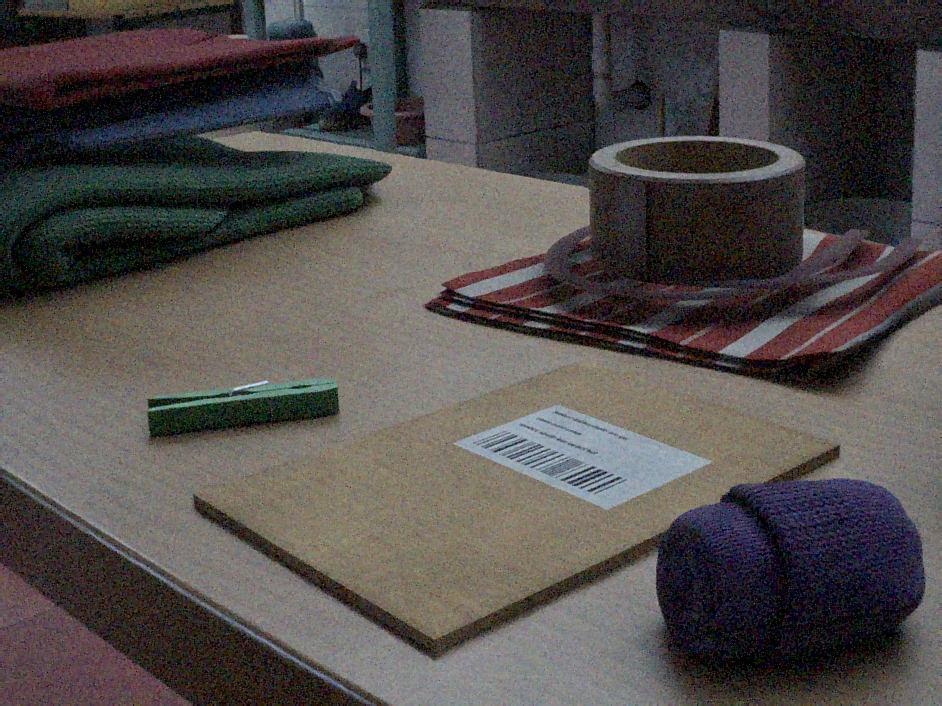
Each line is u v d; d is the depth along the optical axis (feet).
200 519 1.470
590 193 2.118
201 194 2.471
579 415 1.670
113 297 2.261
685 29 10.489
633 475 1.503
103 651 5.946
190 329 2.084
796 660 1.162
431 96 10.710
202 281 2.326
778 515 1.141
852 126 9.265
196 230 2.443
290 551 1.365
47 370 1.935
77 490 1.548
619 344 1.931
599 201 2.075
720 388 1.771
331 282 2.286
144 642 1.778
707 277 2.005
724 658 1.148
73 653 5.930
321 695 1.188
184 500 1.516
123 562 1.409
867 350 1.881
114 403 1.803
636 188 1.996
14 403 1.816
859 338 1.817
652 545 1.368
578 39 11.050
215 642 1.306
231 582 1.336
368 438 1.629
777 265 2.035
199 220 2.450
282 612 1.279
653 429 1.620
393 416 1.727
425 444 1.606
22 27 15.082
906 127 9.339
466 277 2.172
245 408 1.708
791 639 1.127
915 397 1.712
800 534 1.129
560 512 1.426
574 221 2.601
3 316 2.189
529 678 1.159
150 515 1.482
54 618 6.225
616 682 1.147
